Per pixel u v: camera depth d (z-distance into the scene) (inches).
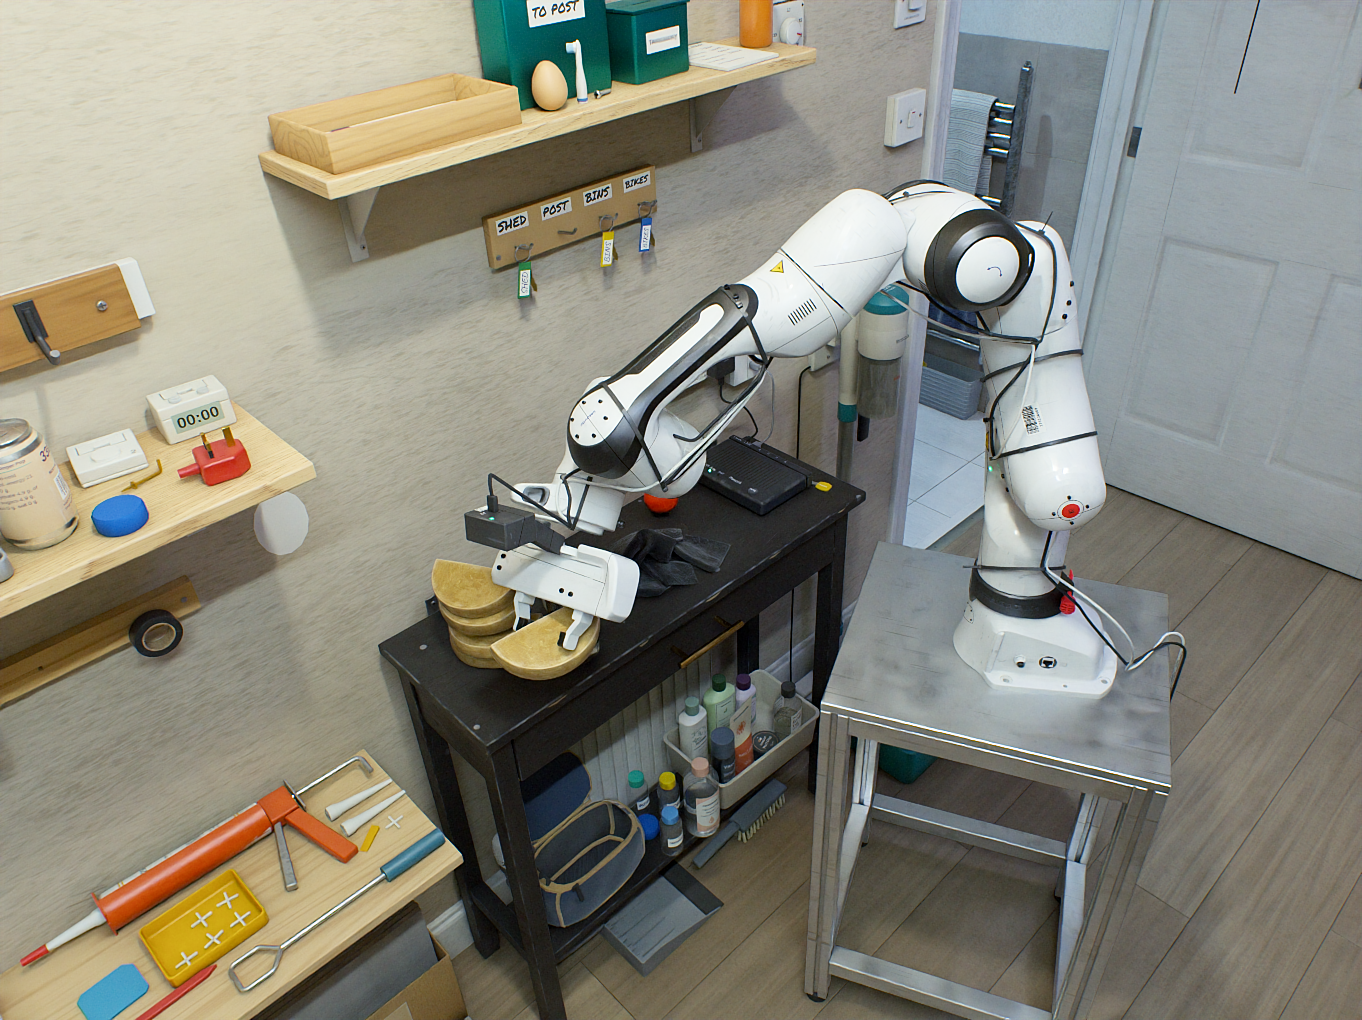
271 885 54.26
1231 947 74.26
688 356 41.01
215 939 51.49
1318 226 94.68
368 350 51.20
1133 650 52.37
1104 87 104.56
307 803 58.64
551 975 67.35
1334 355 98.65
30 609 44.62
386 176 41.43
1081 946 58.57
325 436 51.45
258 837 55.76
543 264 56.74
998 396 46.15
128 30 38.53
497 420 58.94
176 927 52.32
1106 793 51.37
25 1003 49.41
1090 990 60.46
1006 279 40.26
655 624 58.84
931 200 42.06
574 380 61.94
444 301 53.18
